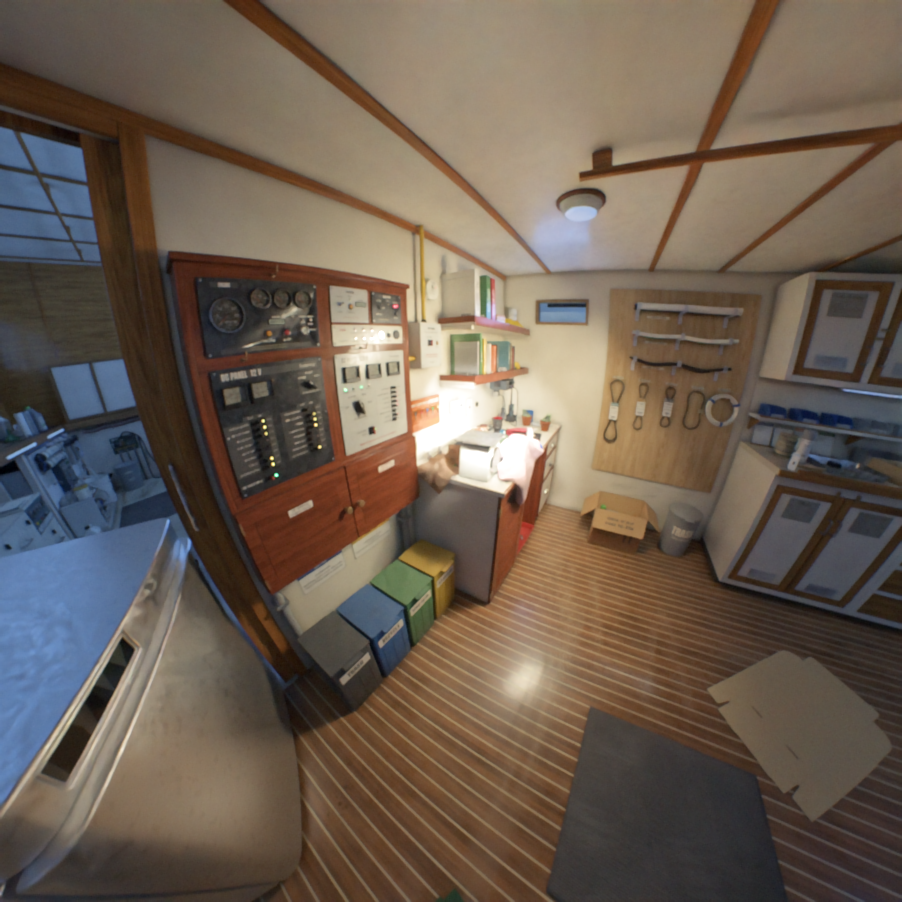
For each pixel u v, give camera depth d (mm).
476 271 1251
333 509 919
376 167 632
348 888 380
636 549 1670
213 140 408
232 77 285
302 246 716
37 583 328
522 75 336
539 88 361
